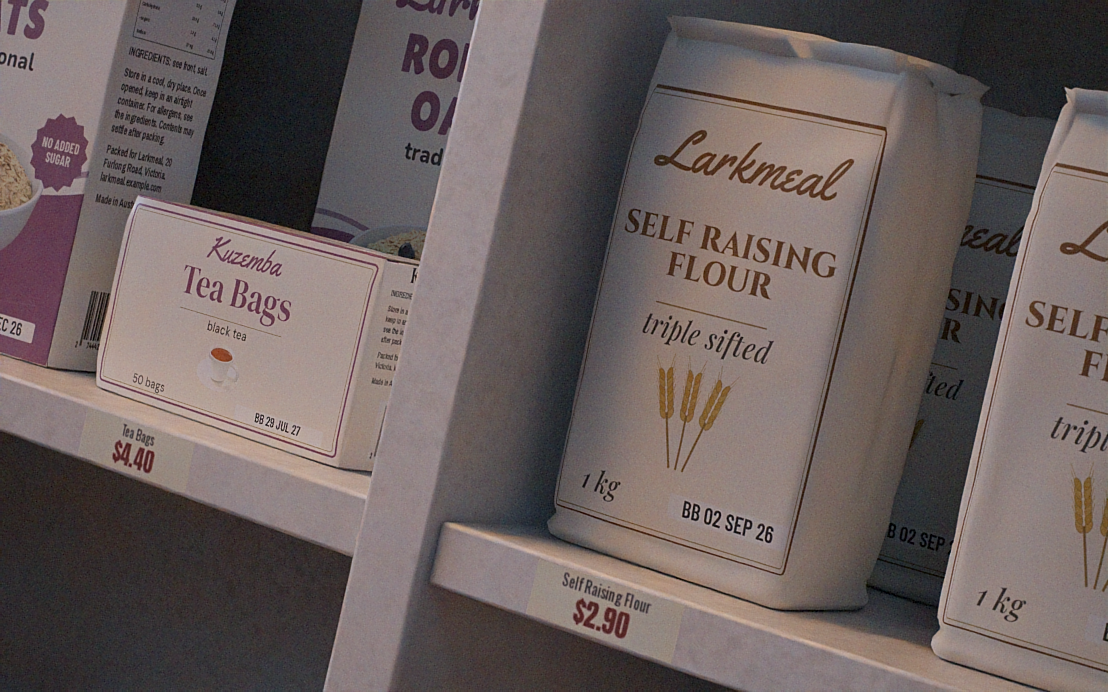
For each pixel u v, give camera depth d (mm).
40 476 1318
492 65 787
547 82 784
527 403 815
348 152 1033
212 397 895
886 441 775
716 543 765
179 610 1251
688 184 781
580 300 828
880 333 754
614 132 822
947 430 856
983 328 852
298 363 871
